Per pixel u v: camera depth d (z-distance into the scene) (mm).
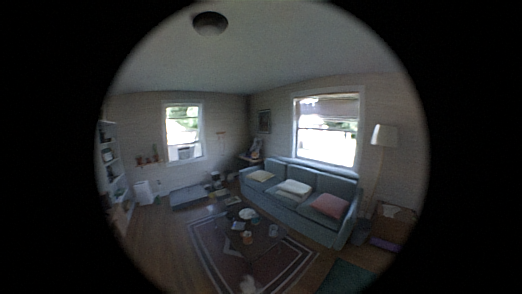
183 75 1476
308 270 908
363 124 1395
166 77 1367
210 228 1542
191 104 2414
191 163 2636
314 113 2008
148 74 1076
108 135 1154
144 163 1789
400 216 835
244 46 1011
